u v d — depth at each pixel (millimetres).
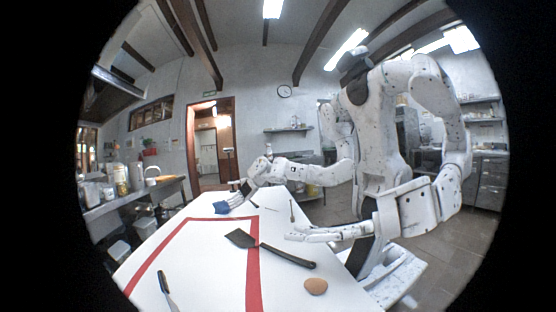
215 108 2457
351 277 217
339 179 516
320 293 177
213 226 498
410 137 1859
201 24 1312
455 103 127
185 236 377
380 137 346
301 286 217
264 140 2571
